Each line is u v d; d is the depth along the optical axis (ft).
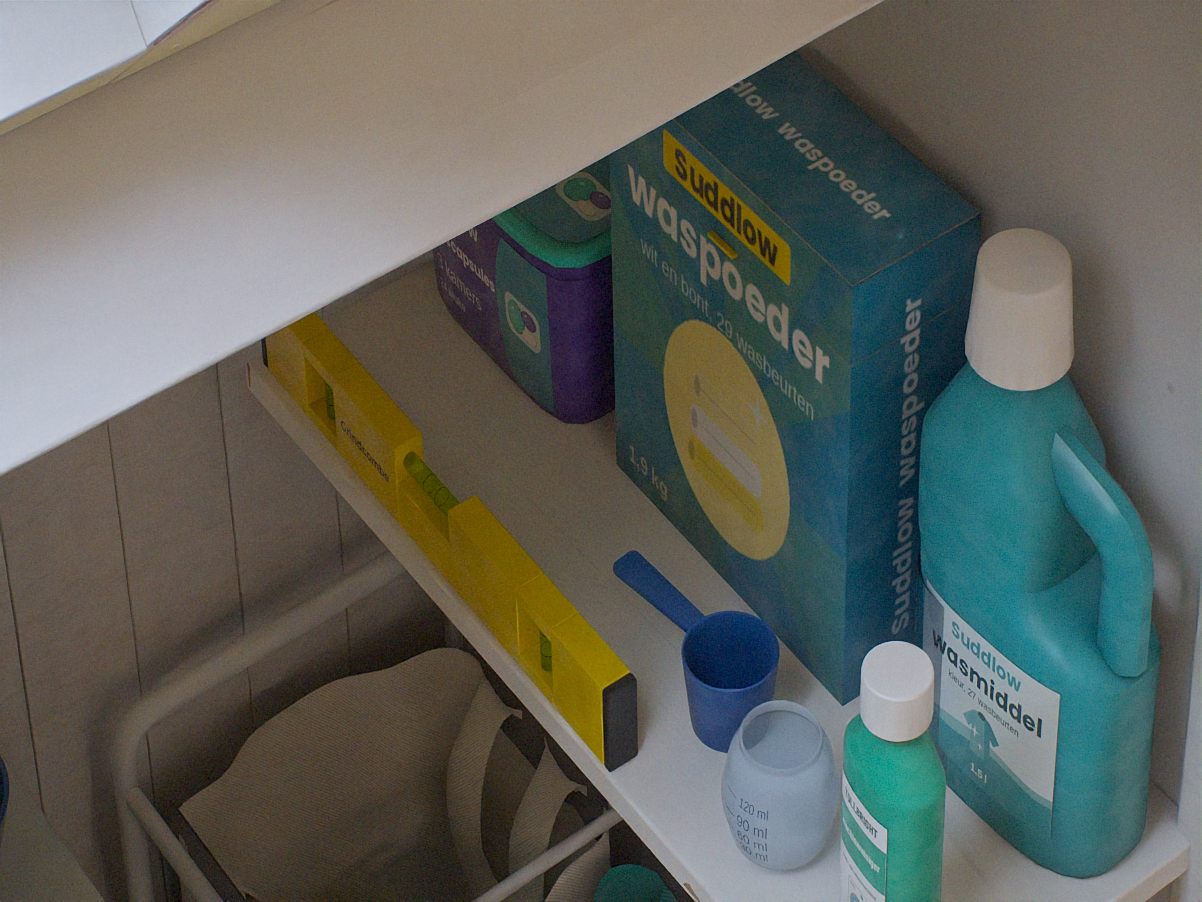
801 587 6.182
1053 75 5.606
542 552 6.508
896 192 5.860
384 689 8.152
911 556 6.125
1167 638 5.862
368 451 6.588
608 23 4.941
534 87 4.875
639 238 6.290
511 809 8.241
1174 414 5.630
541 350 6.693
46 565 7.600
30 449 4.466
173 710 7.713
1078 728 5.685
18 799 7.324
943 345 5.911
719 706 6.033
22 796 7.330
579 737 6.156
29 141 4.506
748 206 5.899
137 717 7.665
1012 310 5.471
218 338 4.608
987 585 5.705
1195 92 5.306
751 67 5.048
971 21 5.754
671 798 6.043
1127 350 5.683
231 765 7.917
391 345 6.964
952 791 6.037
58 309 4.503
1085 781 5.745
